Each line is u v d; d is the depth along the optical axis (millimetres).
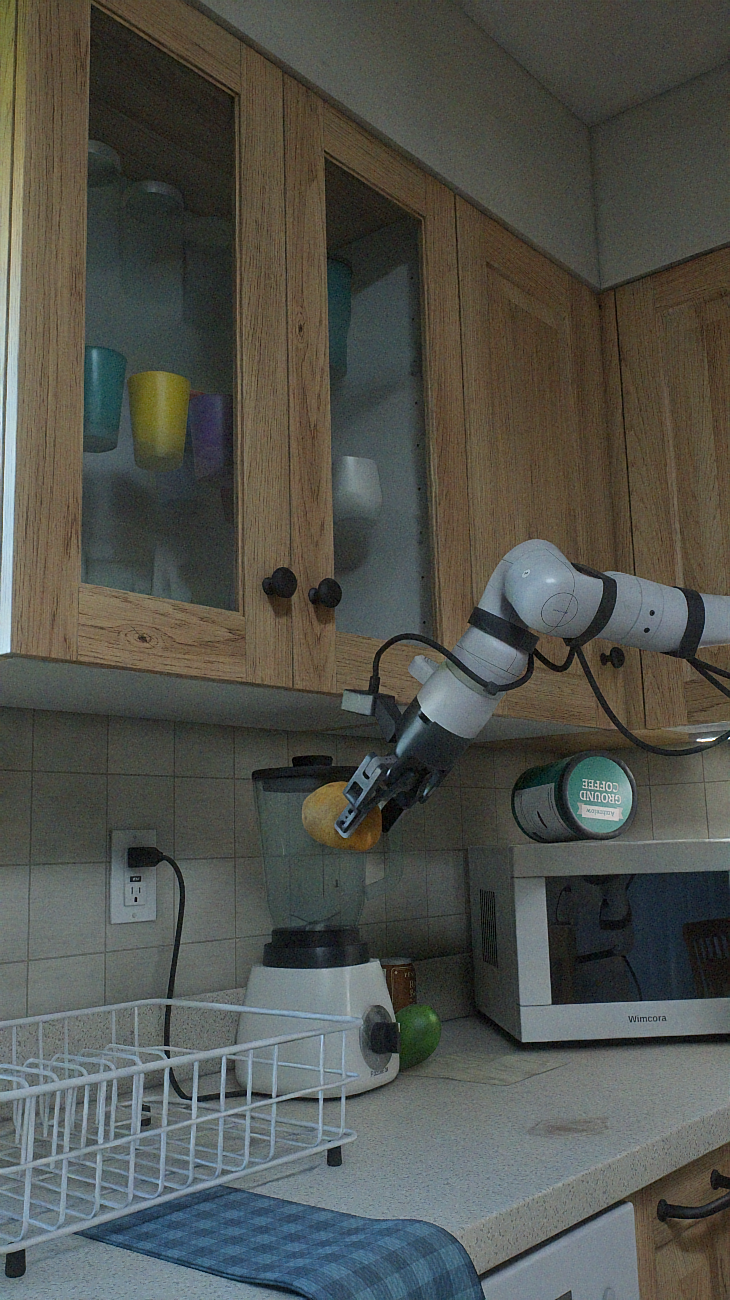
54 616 1019
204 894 1510
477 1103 1258
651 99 1930
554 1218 942
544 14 1731
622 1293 1018
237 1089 1367
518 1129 1139
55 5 1116
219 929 1522
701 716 1756
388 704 1219
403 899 1826
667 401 1861
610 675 1813
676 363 1859
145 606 1101
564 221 1882
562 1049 1570
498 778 2082
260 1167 945
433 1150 1070
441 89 1637
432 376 1539
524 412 1718
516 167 1779
